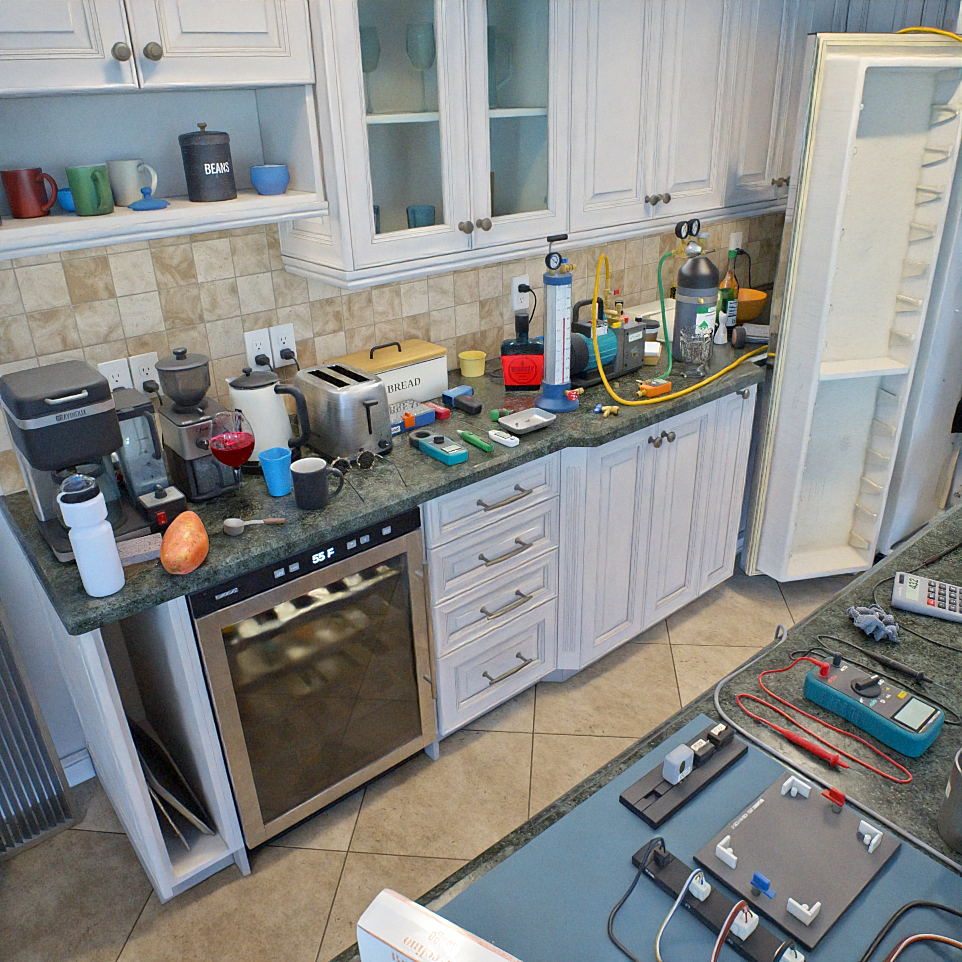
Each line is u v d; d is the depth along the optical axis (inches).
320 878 76.60
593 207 92.02
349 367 81.28
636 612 102.02
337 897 74.69
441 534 77.77
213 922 72.53
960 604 52.88
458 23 73.24
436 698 82.21
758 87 104.05
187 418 68.88
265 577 66.22
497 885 35.70
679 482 98.41
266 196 71.68
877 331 101.48
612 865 36.46
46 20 54.61
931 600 53.24
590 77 85.76
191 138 66.64
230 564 62.37
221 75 63.42
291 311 86.43
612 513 91.45
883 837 36.74
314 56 67.63
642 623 103.50
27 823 83.06
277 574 66.76
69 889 75.81
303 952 69.76
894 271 98.26
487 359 106.81
